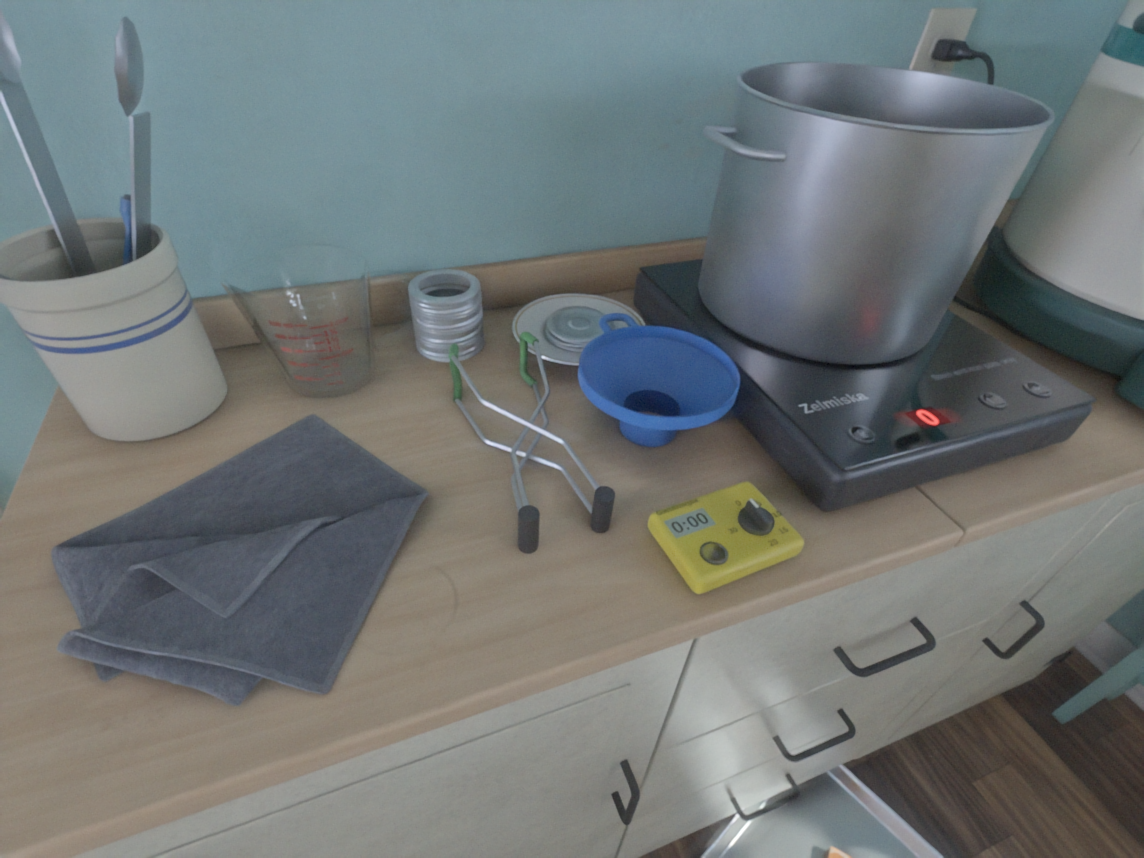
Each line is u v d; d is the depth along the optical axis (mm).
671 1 579
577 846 719
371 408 562
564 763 510
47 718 340
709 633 446
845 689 703
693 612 411
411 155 584
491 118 589
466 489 488
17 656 367
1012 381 536
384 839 473
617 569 435
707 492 498
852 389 516
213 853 381
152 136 503
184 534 438
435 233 643
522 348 582
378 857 495
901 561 468
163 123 500
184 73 484
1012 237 709
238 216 565
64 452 500
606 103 619
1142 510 649
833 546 460
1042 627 715
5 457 633
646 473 512
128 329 454
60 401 550
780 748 718
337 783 386
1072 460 549
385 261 643
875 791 1120
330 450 511
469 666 374
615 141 648
